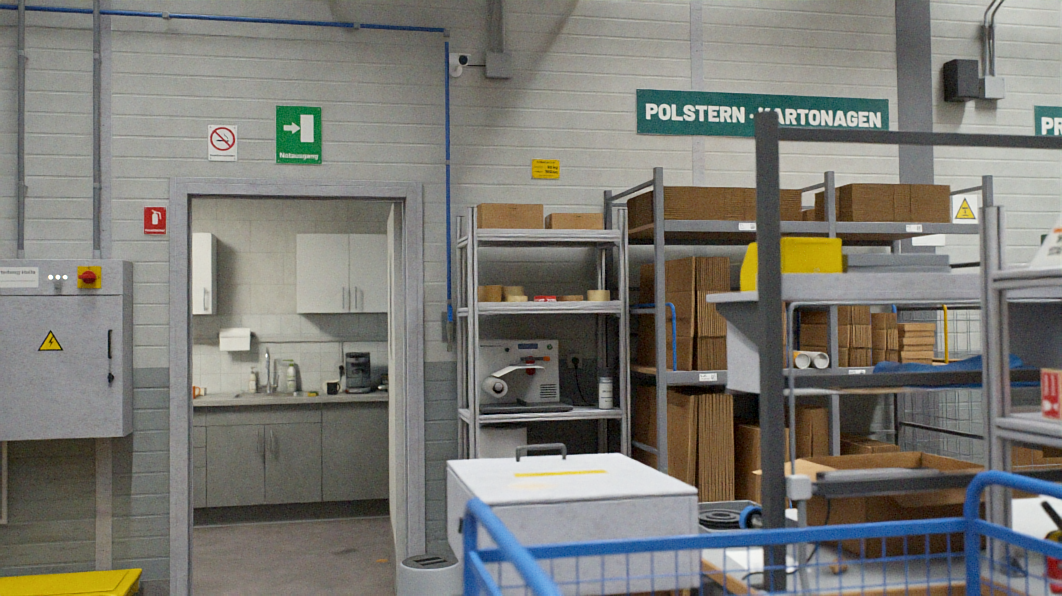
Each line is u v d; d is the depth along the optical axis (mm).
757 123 2082
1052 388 1932
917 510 2350
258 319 7188
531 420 4295
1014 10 5421
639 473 2125
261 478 6608
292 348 7235
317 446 6694
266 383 7112
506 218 4392
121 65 4399
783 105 5095
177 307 4410
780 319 2054
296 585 5111
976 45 5362
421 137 4684
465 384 4614
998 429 2005
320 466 6695
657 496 1912
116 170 4382
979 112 5355
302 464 6669
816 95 5144
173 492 4384
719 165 5013
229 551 5882
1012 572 1982
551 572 1733
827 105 5150
